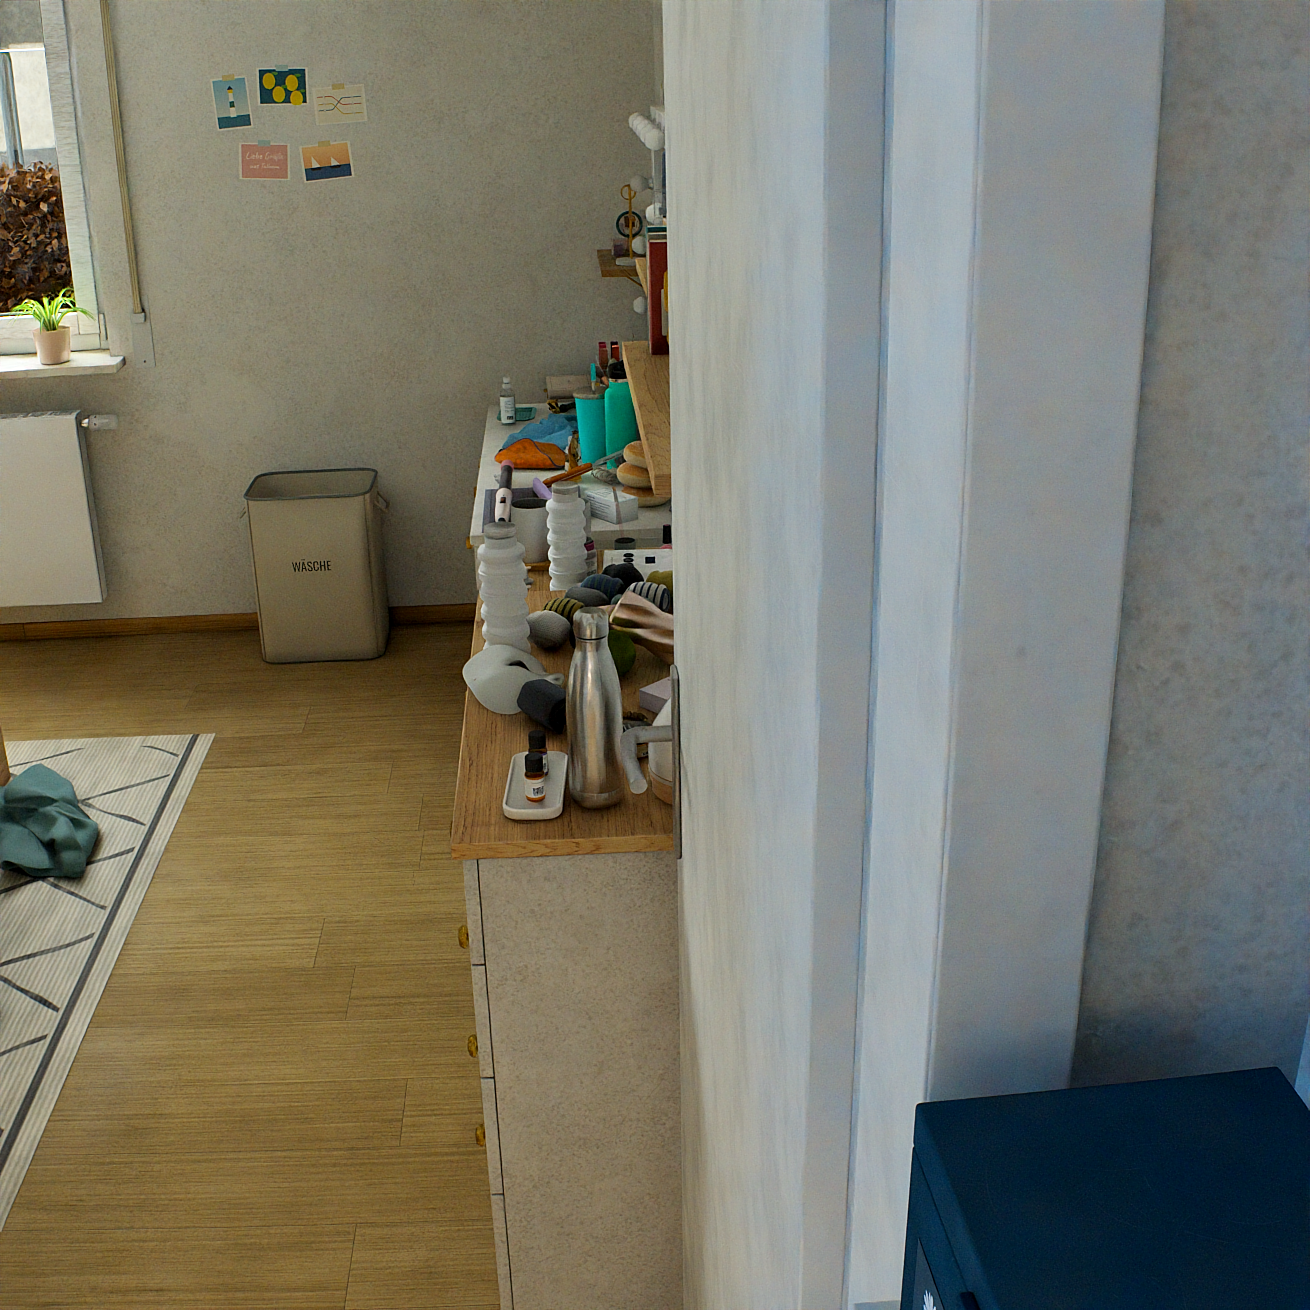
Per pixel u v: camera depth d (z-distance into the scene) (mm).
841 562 732
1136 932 629
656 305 2424
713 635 1284
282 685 4610
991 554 548
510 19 4393
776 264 822
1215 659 585
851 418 706
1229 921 630
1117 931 628
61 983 3169
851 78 651
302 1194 2585
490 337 4734
